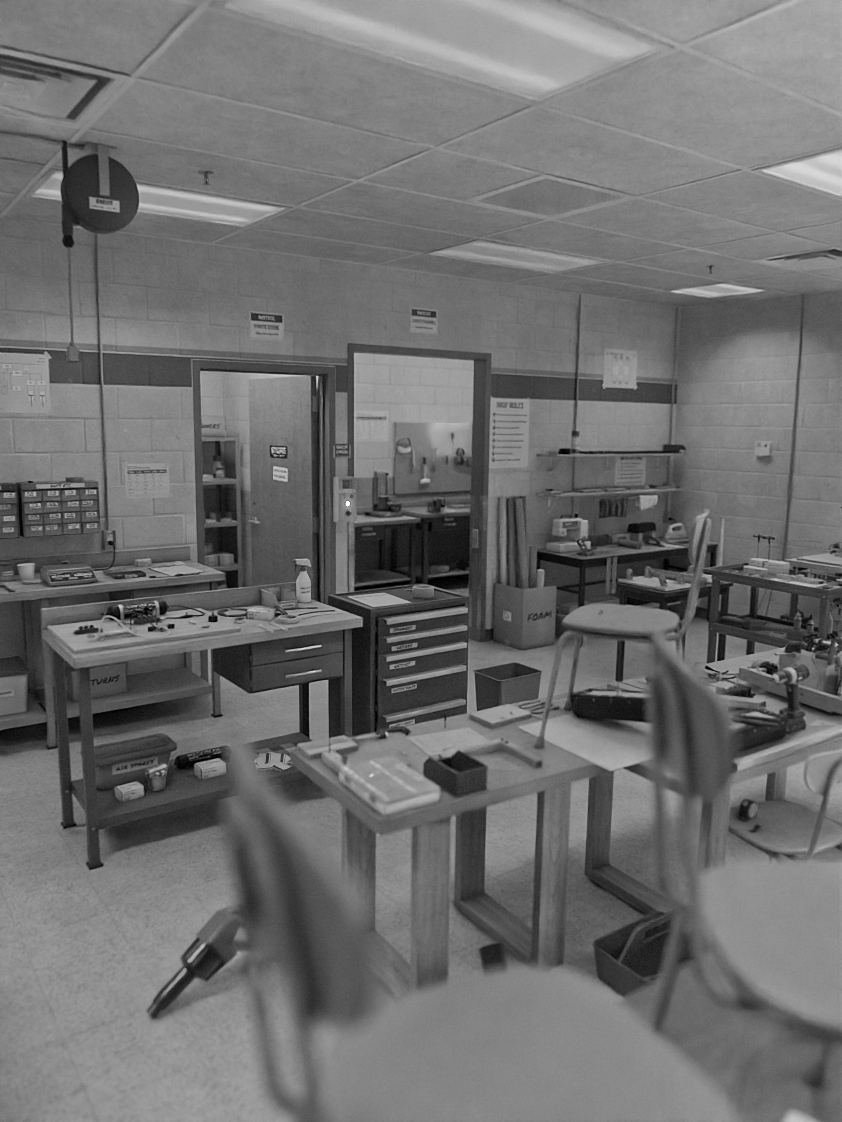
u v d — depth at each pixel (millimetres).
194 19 2350
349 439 6180
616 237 5091
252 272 5598
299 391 6253
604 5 2253
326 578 6286
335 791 2544
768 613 7581
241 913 740
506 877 3444
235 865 725
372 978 527
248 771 665
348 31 2426
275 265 5683
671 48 2483
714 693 897
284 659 3843
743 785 4351
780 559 7392
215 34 2456
